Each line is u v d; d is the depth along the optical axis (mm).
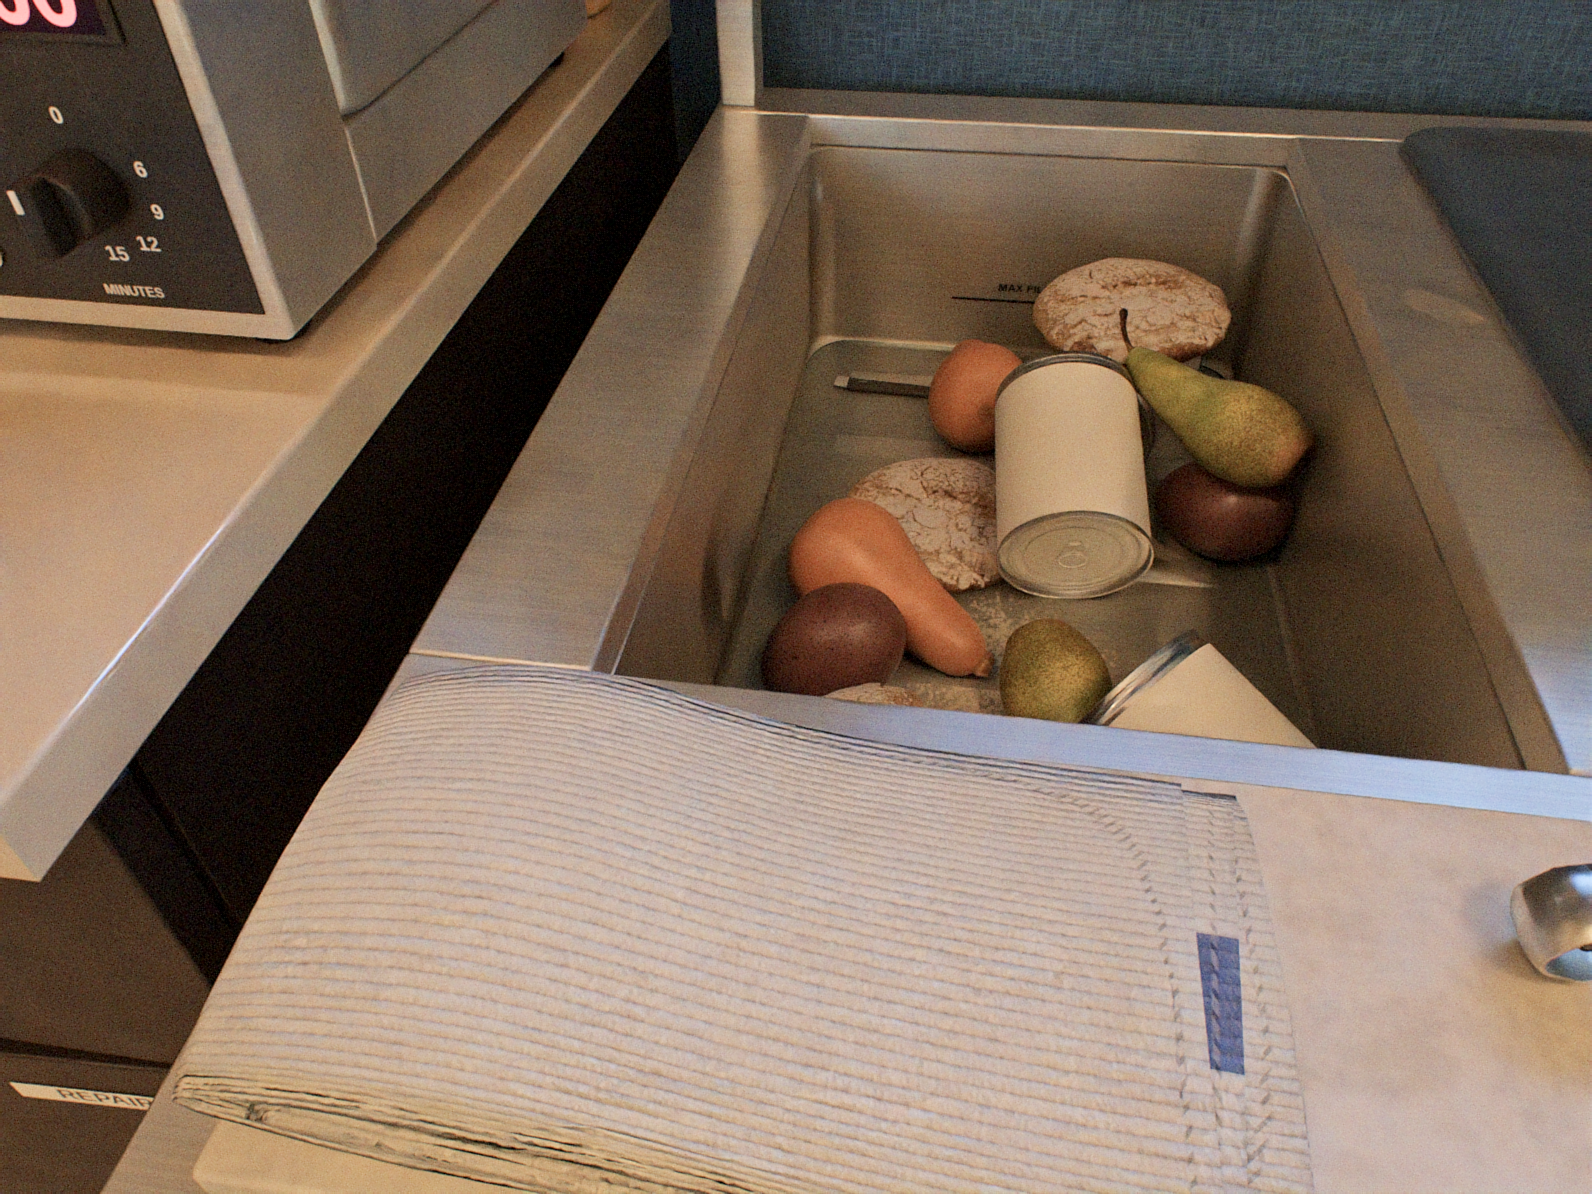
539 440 475
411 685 333
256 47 377
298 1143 254
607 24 725
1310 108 773
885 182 767
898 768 310
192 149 369
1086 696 527
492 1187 247
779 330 699
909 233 788
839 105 755
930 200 770
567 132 616
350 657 445
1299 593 613
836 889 275
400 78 478
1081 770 312
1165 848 288
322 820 291
